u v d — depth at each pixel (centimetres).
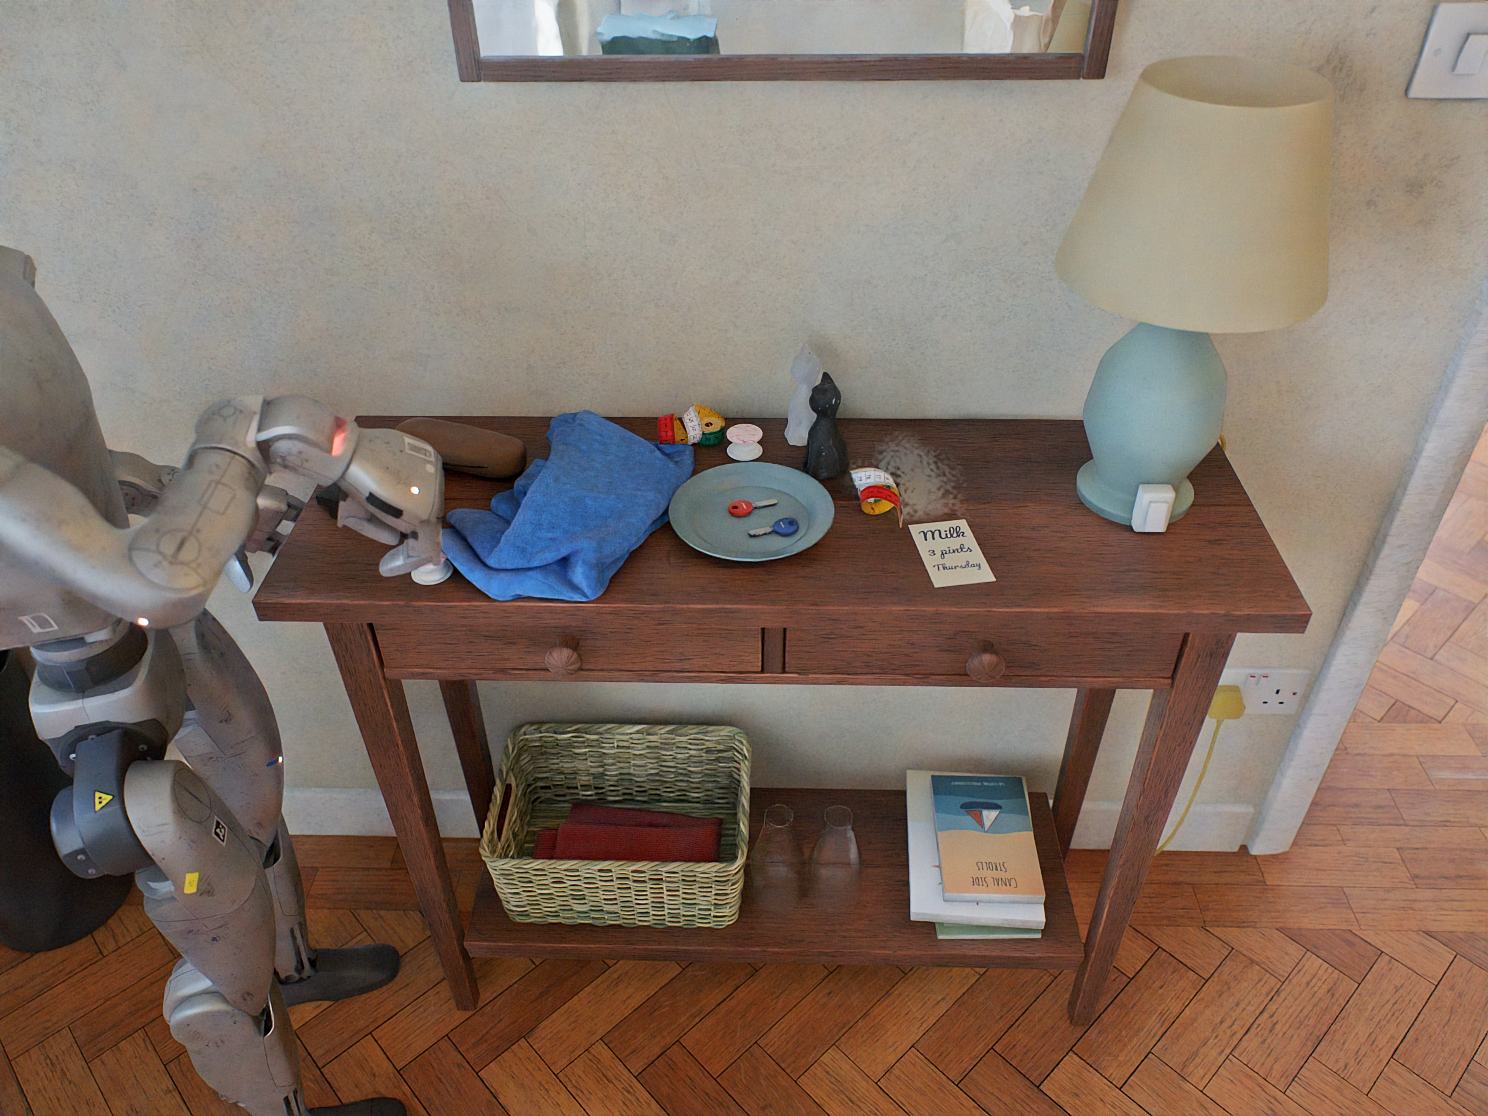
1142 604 106.3
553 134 115.2
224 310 128.7
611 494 112.8
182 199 120.7
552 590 106.3
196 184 119.6
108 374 134.4
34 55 112.0
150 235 123.3
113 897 172.8
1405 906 172.4
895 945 148.0
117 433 139.5
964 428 130.8
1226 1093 150.4
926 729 167.5
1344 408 131.9
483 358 131.4
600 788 169.3
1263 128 88.9
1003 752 170.0
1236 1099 149.7
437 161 117.3
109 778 102.2
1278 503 140.5
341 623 113.9
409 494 95.1
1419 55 107.7
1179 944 167.8
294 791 179.2
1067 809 164.6
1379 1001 160.3
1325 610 150.9
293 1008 161.6
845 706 165.0
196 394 135.7
